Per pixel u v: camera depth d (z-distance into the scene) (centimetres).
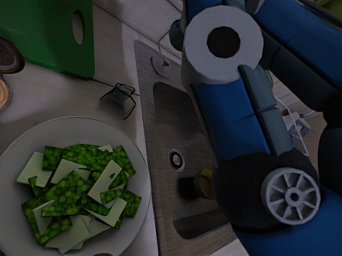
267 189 5.4
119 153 27.5
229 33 6.5
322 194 6.5
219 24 6.6
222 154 7.2
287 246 5.6
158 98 52.8
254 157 6.2
